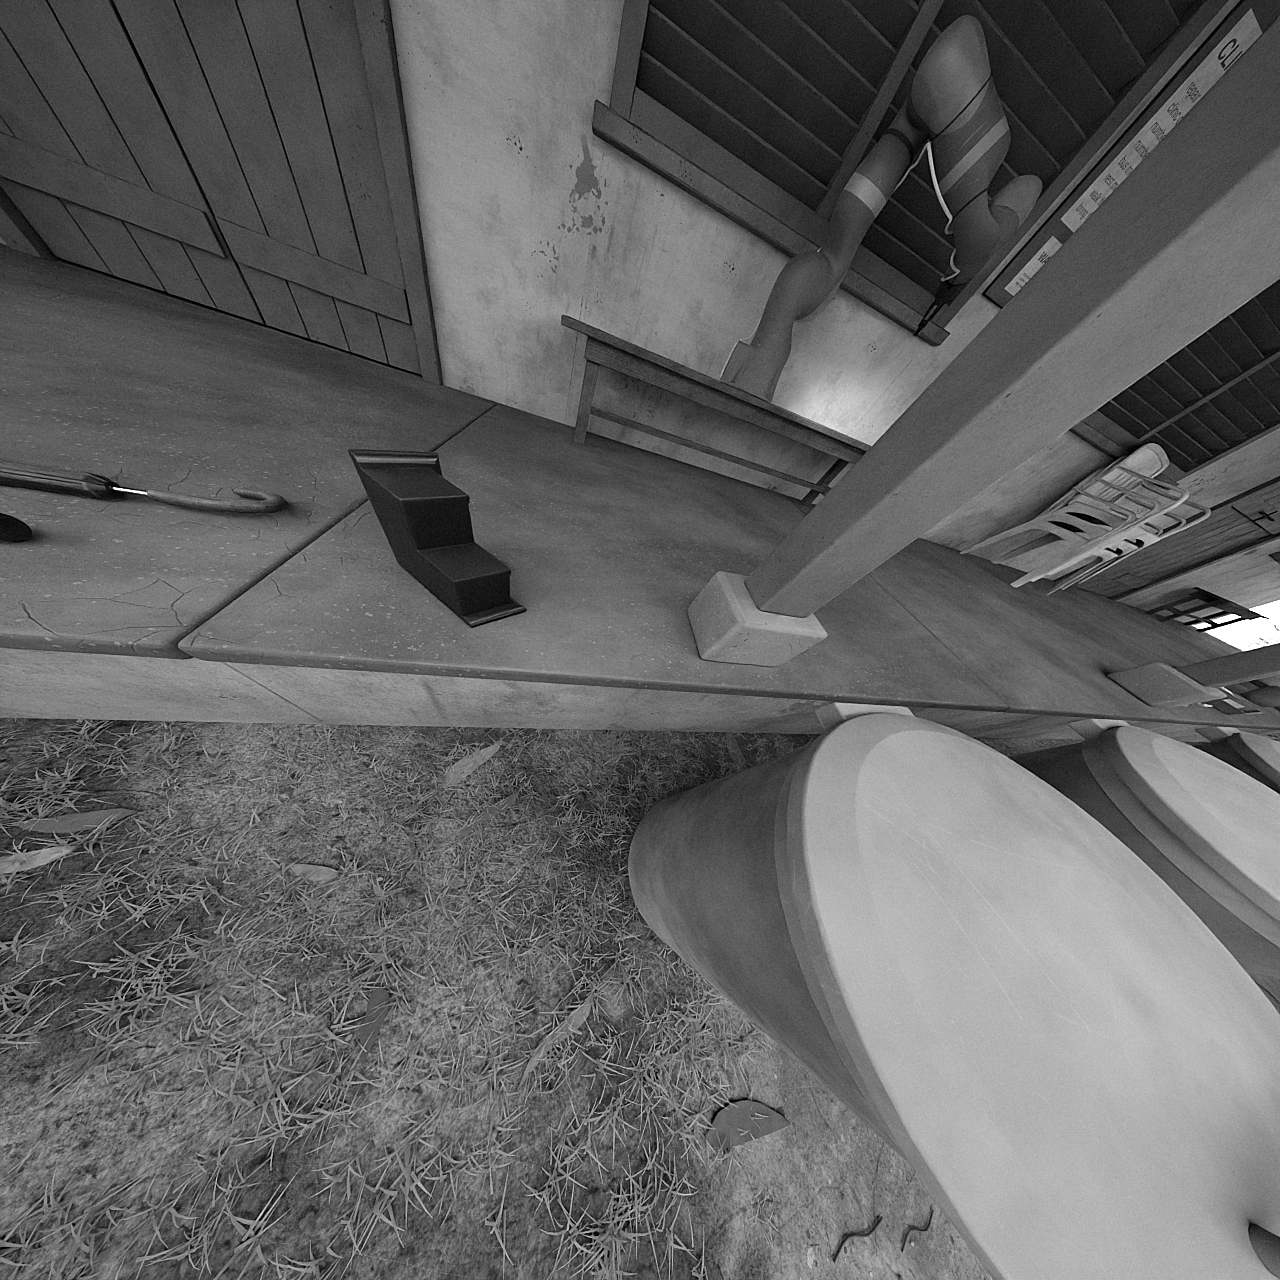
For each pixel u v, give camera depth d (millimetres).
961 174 853
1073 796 545
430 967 501
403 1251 355
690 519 1196
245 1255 331
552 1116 442
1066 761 593
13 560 381
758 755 991
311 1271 335
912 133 851
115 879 465
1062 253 260
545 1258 375
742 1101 498
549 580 671
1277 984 982
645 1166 437
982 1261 145
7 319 739
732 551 1100
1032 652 1329
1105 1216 144
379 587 520
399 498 386
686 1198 429
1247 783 509
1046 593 2437
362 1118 400
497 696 613
